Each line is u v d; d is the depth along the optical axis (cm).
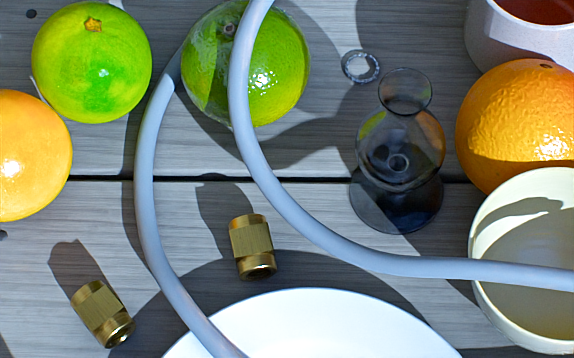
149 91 74.0
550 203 66.2
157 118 72.2
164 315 68.3
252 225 67.7
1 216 67.0
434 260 61.1
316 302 66.3
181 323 68.0
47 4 76.7
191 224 70.4
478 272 60.2
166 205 70.9
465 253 69.2
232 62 65.7
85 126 73.2
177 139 72.6
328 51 74.7
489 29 68.3
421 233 69.7
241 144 65.4
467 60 74.1
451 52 74.4
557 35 66.2
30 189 66.1
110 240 70.2
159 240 68.4
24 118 65.7
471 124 65.7
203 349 65.5
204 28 68.1
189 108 73.4
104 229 70.5
